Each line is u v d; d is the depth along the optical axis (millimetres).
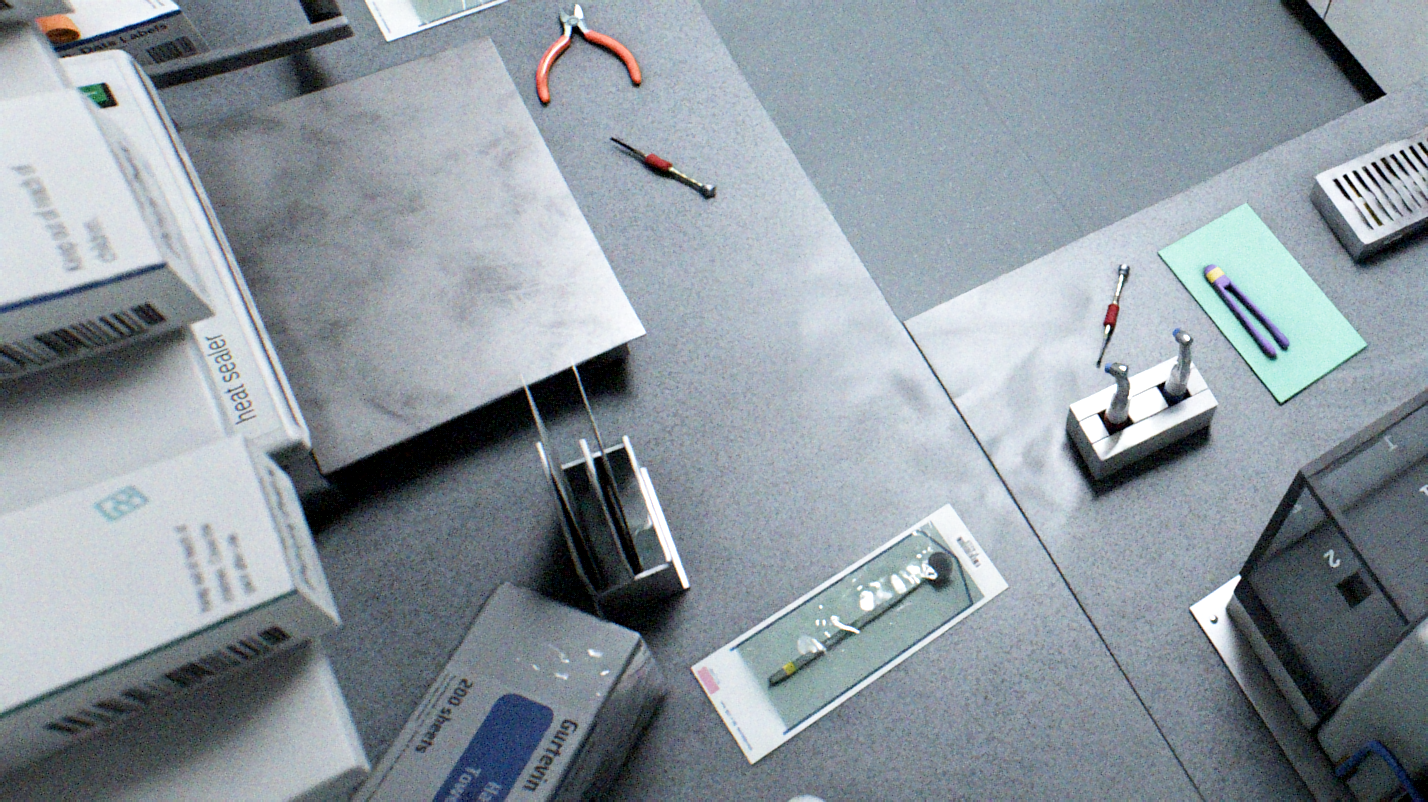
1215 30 2759
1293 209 1412
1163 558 1171
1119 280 1306
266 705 534
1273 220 1398
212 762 522
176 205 1006
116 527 515
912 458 1167
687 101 1310
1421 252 1421
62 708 498
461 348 1075
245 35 1235
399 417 1033
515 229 1142
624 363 1153
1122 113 2584
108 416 580
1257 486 1229
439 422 1039
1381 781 1029
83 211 577
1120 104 2595
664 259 1214
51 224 571
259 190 1105
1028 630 1110
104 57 1060
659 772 988
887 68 2511
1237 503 1215
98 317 577
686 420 1139
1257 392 1282
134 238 574
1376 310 1366
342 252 1093
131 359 594
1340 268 1384
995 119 2505
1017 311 1269
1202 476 1221
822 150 2381
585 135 1263
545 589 1038
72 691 493
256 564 516
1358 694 1001
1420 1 2434
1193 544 1184
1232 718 1110
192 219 1003
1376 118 1510
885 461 1160
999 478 1176
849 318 1225
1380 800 1053
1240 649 1139
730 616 1061
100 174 587
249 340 965
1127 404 1147
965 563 1127
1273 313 1330
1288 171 1438
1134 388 1204
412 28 1279
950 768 1039
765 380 1175
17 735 498
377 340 1061
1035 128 2516
